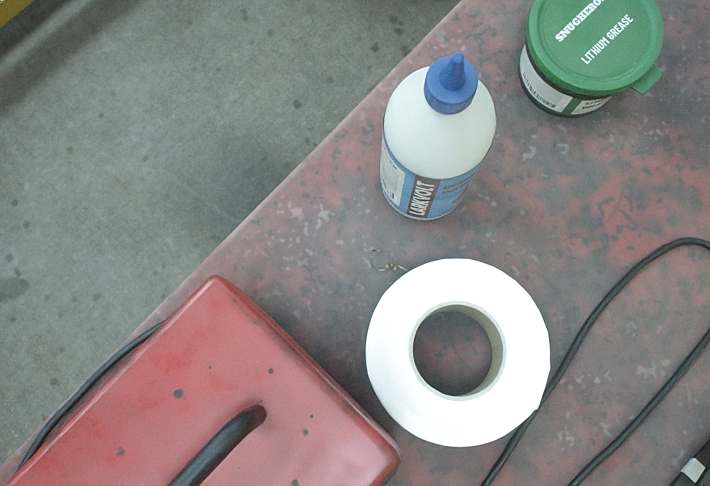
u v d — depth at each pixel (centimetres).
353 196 64.1
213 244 153.5
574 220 63.3
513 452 59.3
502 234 63.1
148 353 46.6
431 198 54.8
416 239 63.2
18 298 151.9
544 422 59.8
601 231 63.0
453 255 62.8
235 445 41.4
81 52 163.3
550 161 64.4
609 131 64.9
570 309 61.7
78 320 150.7
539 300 61.9
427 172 48.7
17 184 157.1
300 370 46.2
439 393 55.2
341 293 62.3
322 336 61.6
